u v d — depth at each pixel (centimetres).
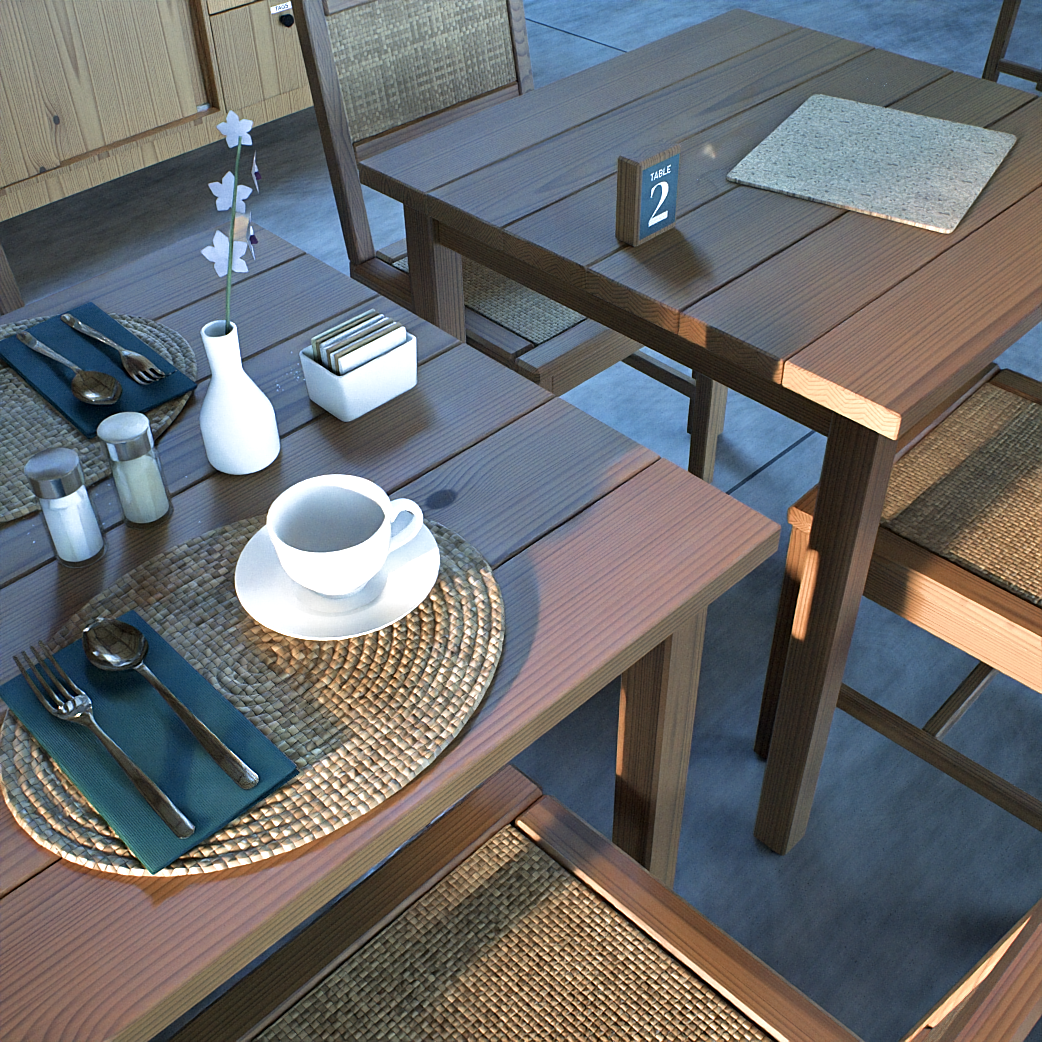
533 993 97.5
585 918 102.5
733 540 92.8
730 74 162.8
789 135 146.6
